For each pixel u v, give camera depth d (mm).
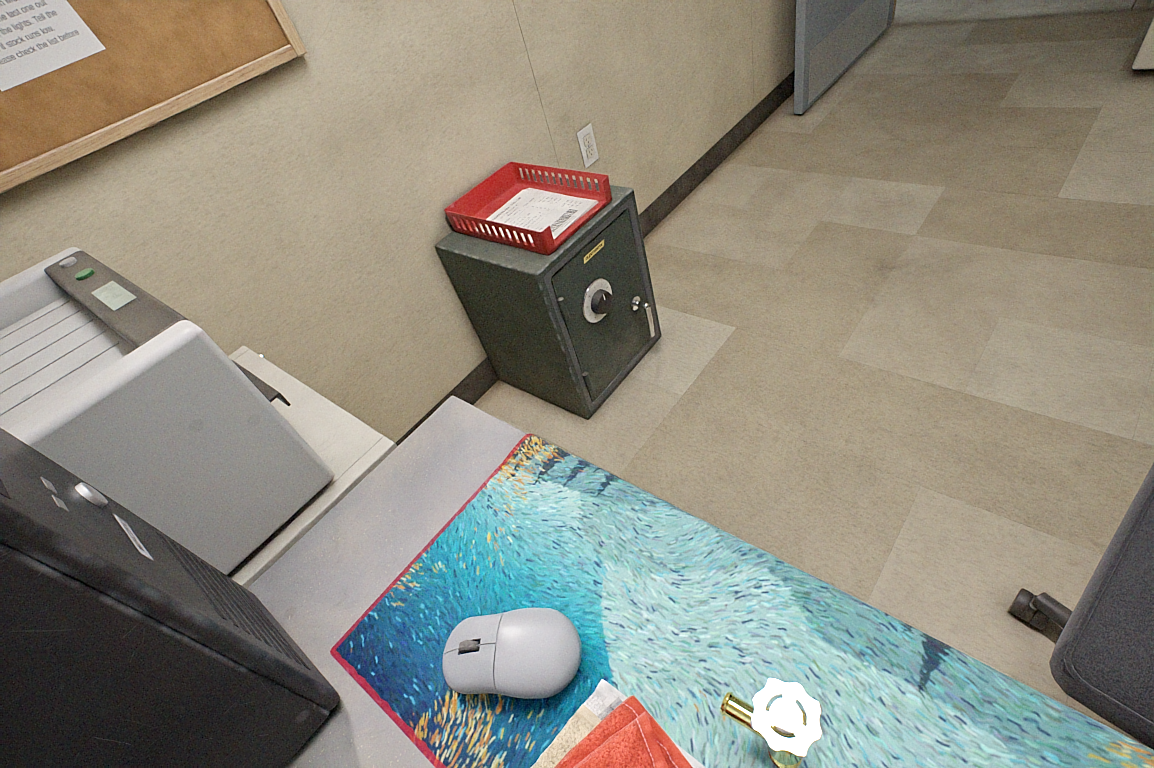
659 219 2229
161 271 1050
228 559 586
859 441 1367
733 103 2384
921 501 1230
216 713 370
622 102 1859
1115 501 1142
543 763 359
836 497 1282
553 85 1616
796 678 396
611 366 1619
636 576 475
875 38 2914
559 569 496
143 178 990
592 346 1519
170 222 1038
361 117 1237
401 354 1511
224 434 543
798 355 1599
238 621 396
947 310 1586
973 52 2611
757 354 1638
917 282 1688
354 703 458
